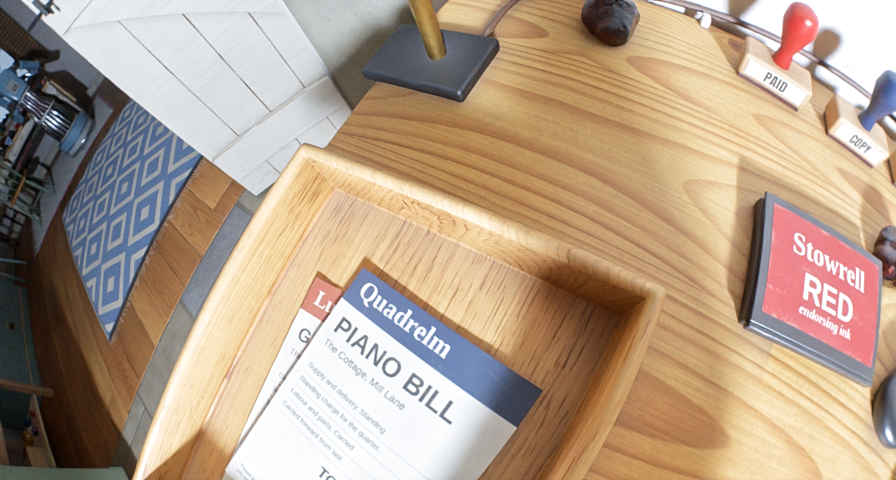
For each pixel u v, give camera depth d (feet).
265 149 3.607
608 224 0.548
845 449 0.246
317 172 0.645
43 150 9.299
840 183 0.402
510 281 0.544
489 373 0.493
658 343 0.460
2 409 3.566
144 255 4.597
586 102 0.642
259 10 2.367
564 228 0.568
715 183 0.509
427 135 0.714
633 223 0.536
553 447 0.437
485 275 0.558
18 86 5.232
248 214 4.154
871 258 0.302
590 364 0.465
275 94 3.198
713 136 0.538
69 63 8.821
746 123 0.522
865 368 0.254
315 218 0.690
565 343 0.487
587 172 0.591
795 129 0.476
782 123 0.492
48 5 1.184
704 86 0.578
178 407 0.523
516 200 0.610
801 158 0.455
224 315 0.569
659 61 0.630
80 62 9.270
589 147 0.606
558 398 0.461
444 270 0.580
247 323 0.628
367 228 0.649
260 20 2.494
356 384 0.541
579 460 0.321
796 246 0.381
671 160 0.550
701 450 0.375
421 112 0.742
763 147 0.494
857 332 0.283
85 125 7.801
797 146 0.465
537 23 0.760
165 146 5.552
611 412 0.330
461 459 0.456
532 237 0.427
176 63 2.367
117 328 4.300
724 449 0.361
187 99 2.701
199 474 0.558
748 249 0.453
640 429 0.422
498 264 0.559
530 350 0.498
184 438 0.552
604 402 0.341
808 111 0.473
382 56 0.795
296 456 0.520
